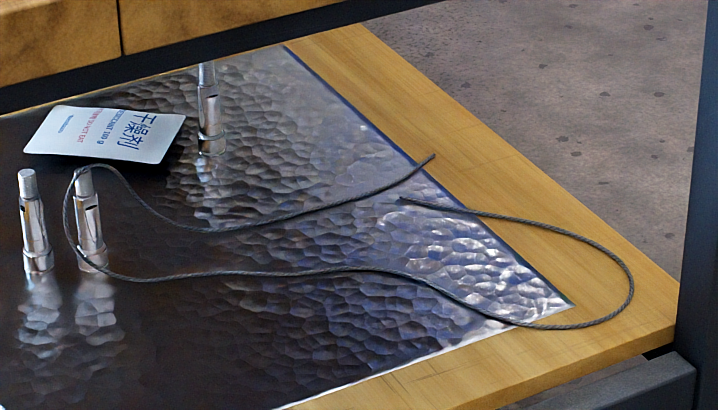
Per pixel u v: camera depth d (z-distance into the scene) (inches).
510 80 79.99
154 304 51.31
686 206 70.20
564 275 52.26
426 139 59.61
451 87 79.49
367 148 59.13
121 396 47.49
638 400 48.49
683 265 48.53
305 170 57.93
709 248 47.10
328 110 61.53
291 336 49.81
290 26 36.40
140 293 51.82
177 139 59.92
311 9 36.45
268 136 59.98
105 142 58.25
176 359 48.94
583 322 50.14
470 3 87.33
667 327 49.89
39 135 59.42
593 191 71.34
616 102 77.99
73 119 59.72
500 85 79.58
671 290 51.45
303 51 65.63
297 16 36.36
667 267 66.38
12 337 49.95
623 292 51.42
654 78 79.97
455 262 52.98
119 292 51.88
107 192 56.92
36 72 31.86
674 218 69.42
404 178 57.36
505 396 47.76
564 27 84.77
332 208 55.82
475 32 84.42
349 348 49.26
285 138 59.83
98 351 49.31
